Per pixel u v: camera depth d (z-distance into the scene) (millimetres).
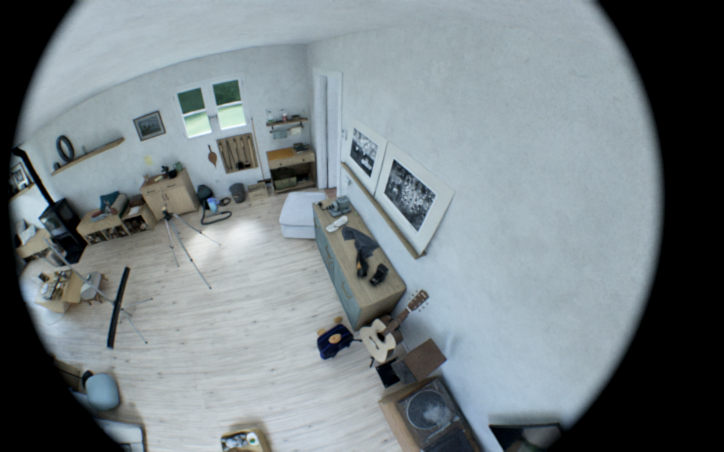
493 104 605
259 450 877
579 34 185
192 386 1237
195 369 1388
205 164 3143
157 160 2703
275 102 3010
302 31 1282
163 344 1499
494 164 677
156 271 2237
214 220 3082
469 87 682
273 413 1193
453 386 1021
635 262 174
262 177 3744
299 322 1963
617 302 210
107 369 983
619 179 230
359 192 2082
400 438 849
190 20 472
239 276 2364
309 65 2722
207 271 2368
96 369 902
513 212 629
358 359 1658
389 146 1378
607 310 238
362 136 1706
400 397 1023
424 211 1144
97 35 216
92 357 984
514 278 639
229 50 2110
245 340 1744
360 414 1222
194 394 1177
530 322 543
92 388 596
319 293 2251
